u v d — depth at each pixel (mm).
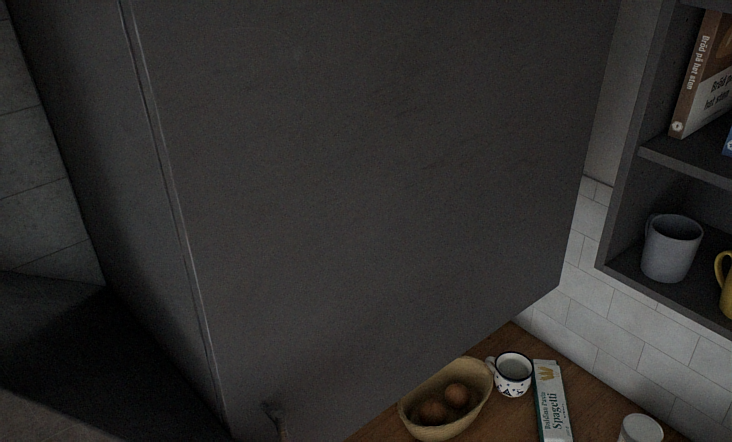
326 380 829
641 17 1249
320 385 825
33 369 678
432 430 1496
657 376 1561
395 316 869
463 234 889
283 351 745
